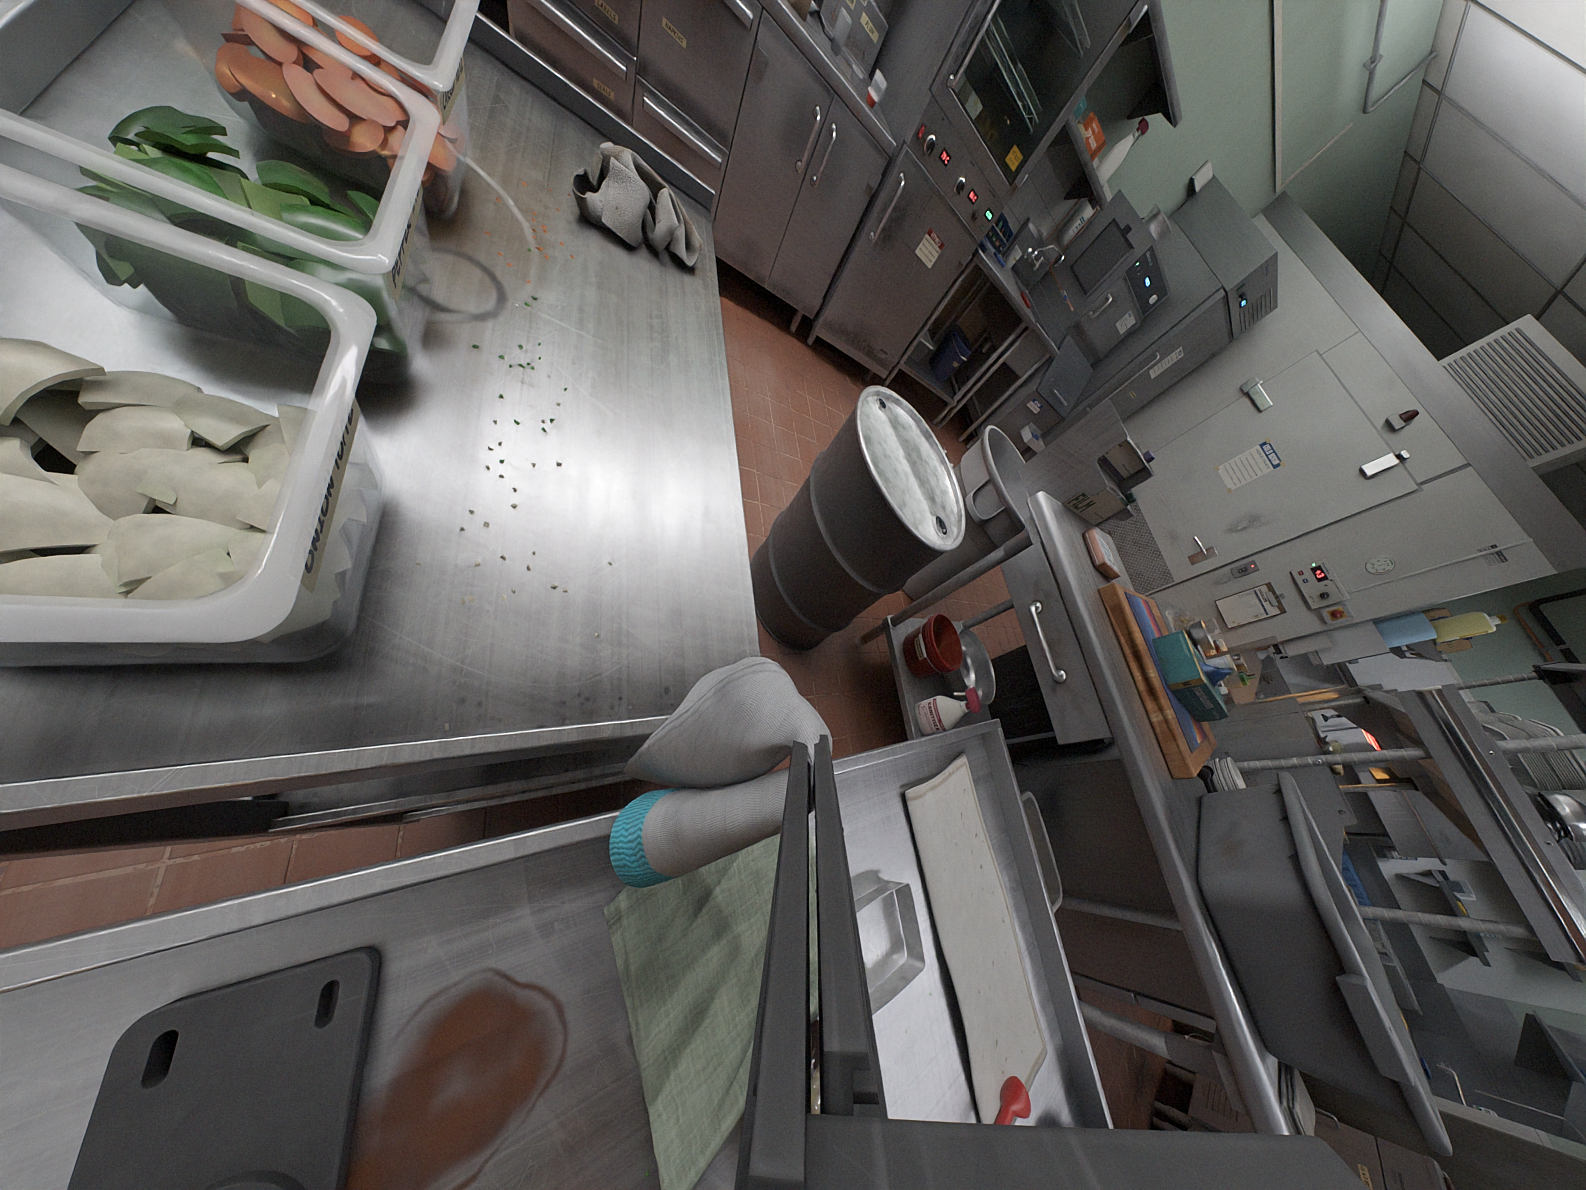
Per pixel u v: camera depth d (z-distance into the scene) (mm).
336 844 667
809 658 1488
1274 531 2595
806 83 1343
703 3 1153
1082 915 1390
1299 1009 588
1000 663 1898
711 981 247
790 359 2126
